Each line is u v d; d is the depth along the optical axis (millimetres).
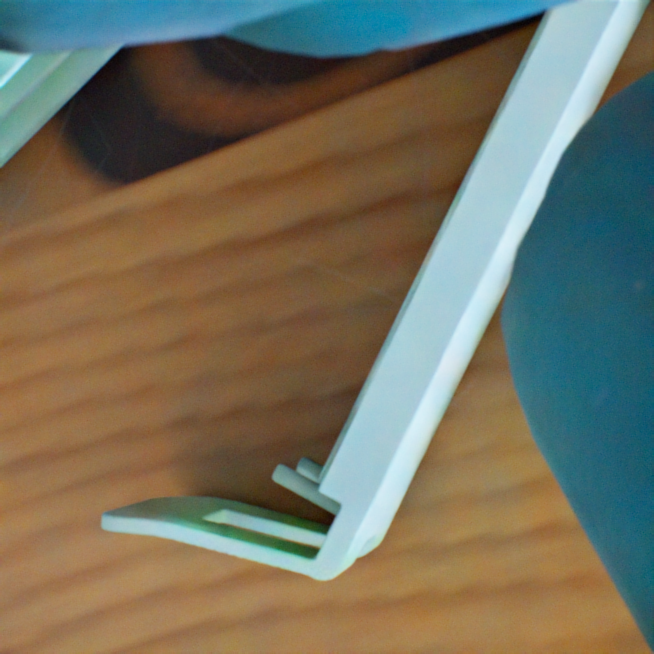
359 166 101
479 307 89
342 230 101
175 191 104
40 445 106
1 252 108
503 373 98
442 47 100
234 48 104
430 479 99
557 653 97
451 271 84
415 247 100
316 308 102
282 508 102
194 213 104
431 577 99
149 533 89
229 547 87
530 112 84
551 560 97
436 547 99
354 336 101
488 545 98
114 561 105
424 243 100
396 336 85
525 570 97
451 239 84
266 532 97
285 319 102
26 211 107
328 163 102
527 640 97
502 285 95
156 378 104
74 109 107
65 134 107
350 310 101
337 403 101
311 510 101
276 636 102
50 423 106
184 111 104
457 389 99
